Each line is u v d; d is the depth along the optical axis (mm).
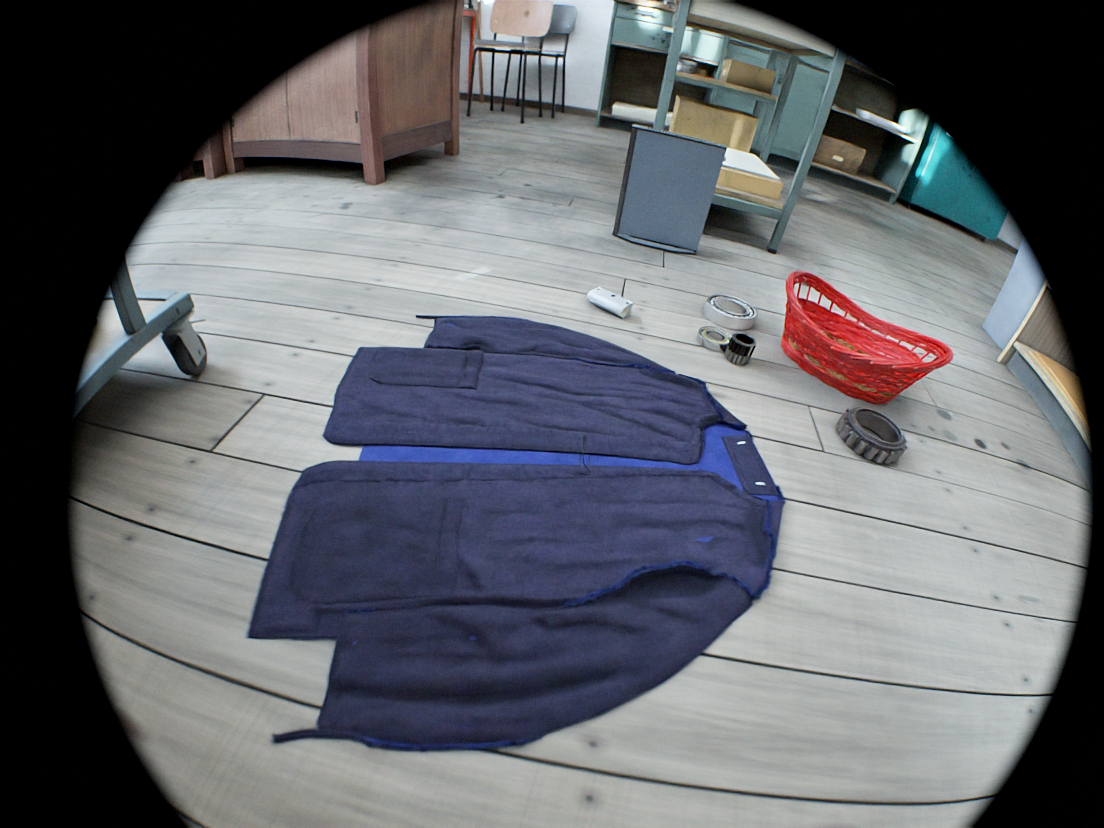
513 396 750
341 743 395
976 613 594
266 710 400
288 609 463
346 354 788
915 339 927
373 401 700
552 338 897
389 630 463
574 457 686
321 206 1293
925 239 2370
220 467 582
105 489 525
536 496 616
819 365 932
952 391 1053
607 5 2749
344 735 396
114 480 538
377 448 644
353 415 678
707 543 607
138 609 435
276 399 688
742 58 2512
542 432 703
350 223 1212
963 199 2875
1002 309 1355
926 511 726
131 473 551
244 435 629
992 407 1043
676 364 912
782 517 668
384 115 1387
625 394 803
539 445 686
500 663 461
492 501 602
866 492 734
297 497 564
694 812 398
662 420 766
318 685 426
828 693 493
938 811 408
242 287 912
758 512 658
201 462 583
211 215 1206
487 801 383
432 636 469
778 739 452
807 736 457
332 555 514
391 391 725
